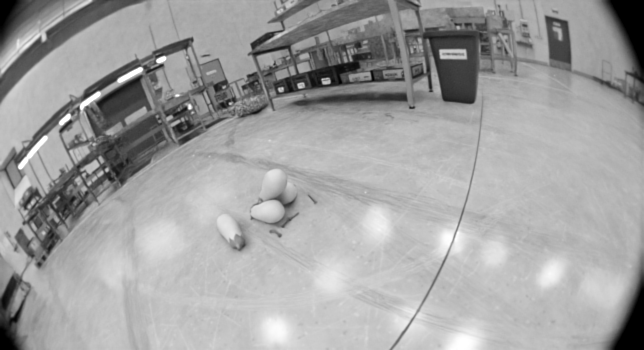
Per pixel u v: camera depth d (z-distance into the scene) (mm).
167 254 639
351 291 386
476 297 263
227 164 1283
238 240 563
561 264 177
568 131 466
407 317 295
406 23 2543
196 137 2948
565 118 556
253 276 484
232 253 577
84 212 2128
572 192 270
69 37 1803
